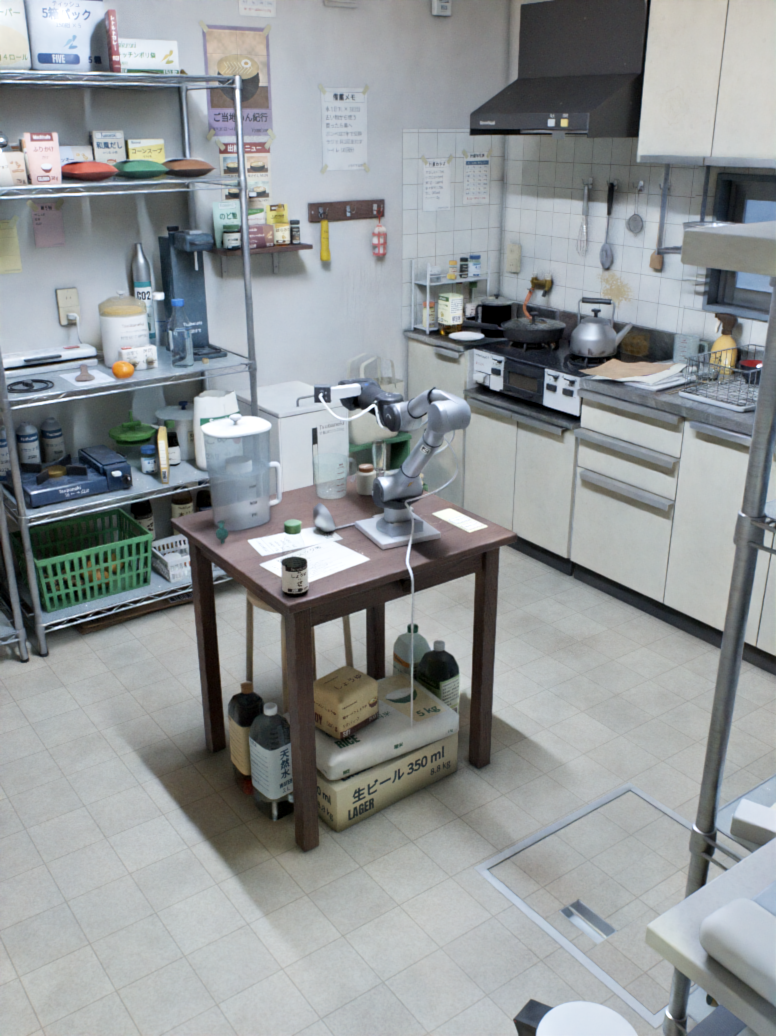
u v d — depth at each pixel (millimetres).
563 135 3464
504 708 2948
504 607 3559
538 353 3846
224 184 3266
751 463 1069
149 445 3413
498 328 3866
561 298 4190
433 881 2278
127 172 3010
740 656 1155
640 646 3295
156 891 2248
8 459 3297
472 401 3950
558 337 3868
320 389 2365
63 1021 1922
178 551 3660
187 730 2842
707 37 2980
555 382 3619
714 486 3114
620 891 2247
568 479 3648
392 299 4158
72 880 2280
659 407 3196
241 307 3749
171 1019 1927
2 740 2796
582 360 3702
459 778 2634
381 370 4239
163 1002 1964
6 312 3244
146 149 3275
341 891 2248
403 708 2586
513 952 2083
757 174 3323
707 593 3234
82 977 2021
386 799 2512
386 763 2487
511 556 3975
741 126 2954
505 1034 1895
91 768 2675
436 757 2592
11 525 3476
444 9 3839
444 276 4283
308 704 2222
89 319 3416
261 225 3538
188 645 3302
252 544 2354
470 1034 1895
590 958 2067
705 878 1282
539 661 3204
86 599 3327
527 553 3978
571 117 3210
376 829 2445
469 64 4024
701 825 1251
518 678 3106
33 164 2779
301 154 3702
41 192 3194
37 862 2335
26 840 2407
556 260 4164
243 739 2494
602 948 2092
